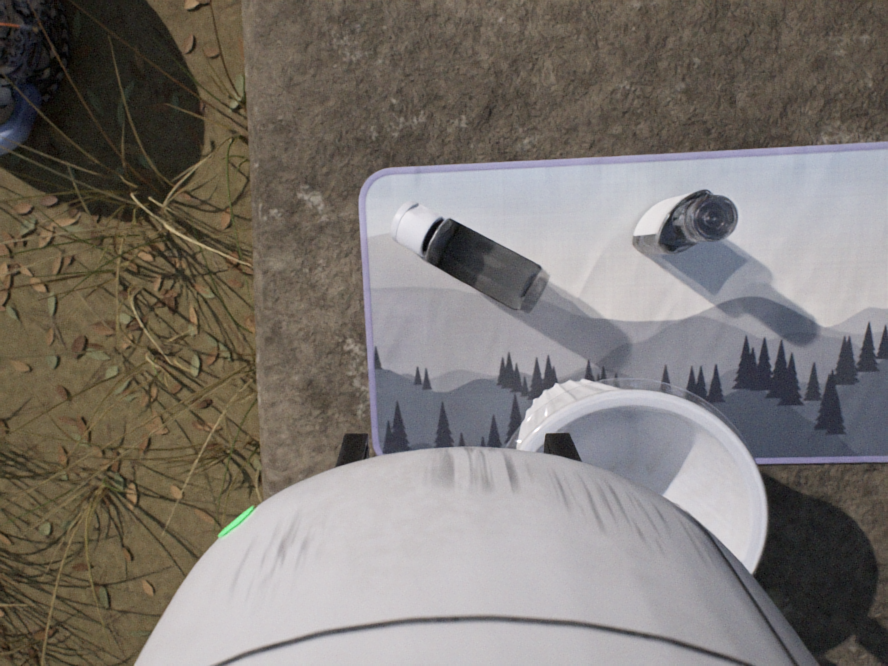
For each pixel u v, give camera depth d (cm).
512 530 5.3
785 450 32.7
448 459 6.6
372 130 31.8
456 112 31.5
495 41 30.9
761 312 31.8
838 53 30.3
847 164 30.7
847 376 32.0
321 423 33.9
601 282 32.0
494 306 32.4
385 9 31.0
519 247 32.0
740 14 30.2
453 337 32.7
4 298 108.5
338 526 5.6
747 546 22.2
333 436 34.0
